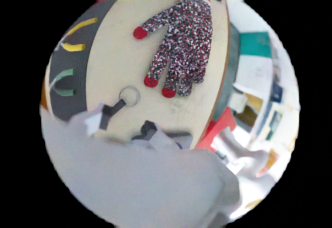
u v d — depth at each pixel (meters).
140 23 0.078
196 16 0.067
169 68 0.119
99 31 0.057
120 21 0.063
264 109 0.675
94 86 0.098
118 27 0.069
